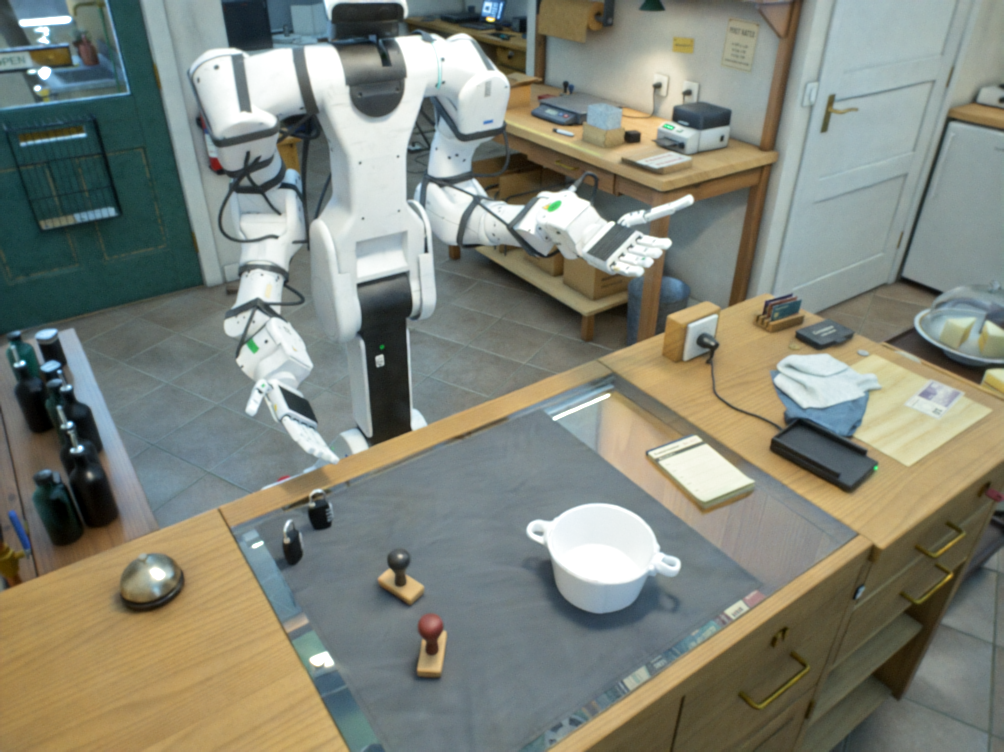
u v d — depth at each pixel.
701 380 1.501
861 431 1.357
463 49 1.385
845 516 1.173
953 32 3.274
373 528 1.148
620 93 3.609
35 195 3.302
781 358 1.573
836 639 1.256
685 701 0.977
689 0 3.118
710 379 1.504
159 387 3.127
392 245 1.494
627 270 1.157
